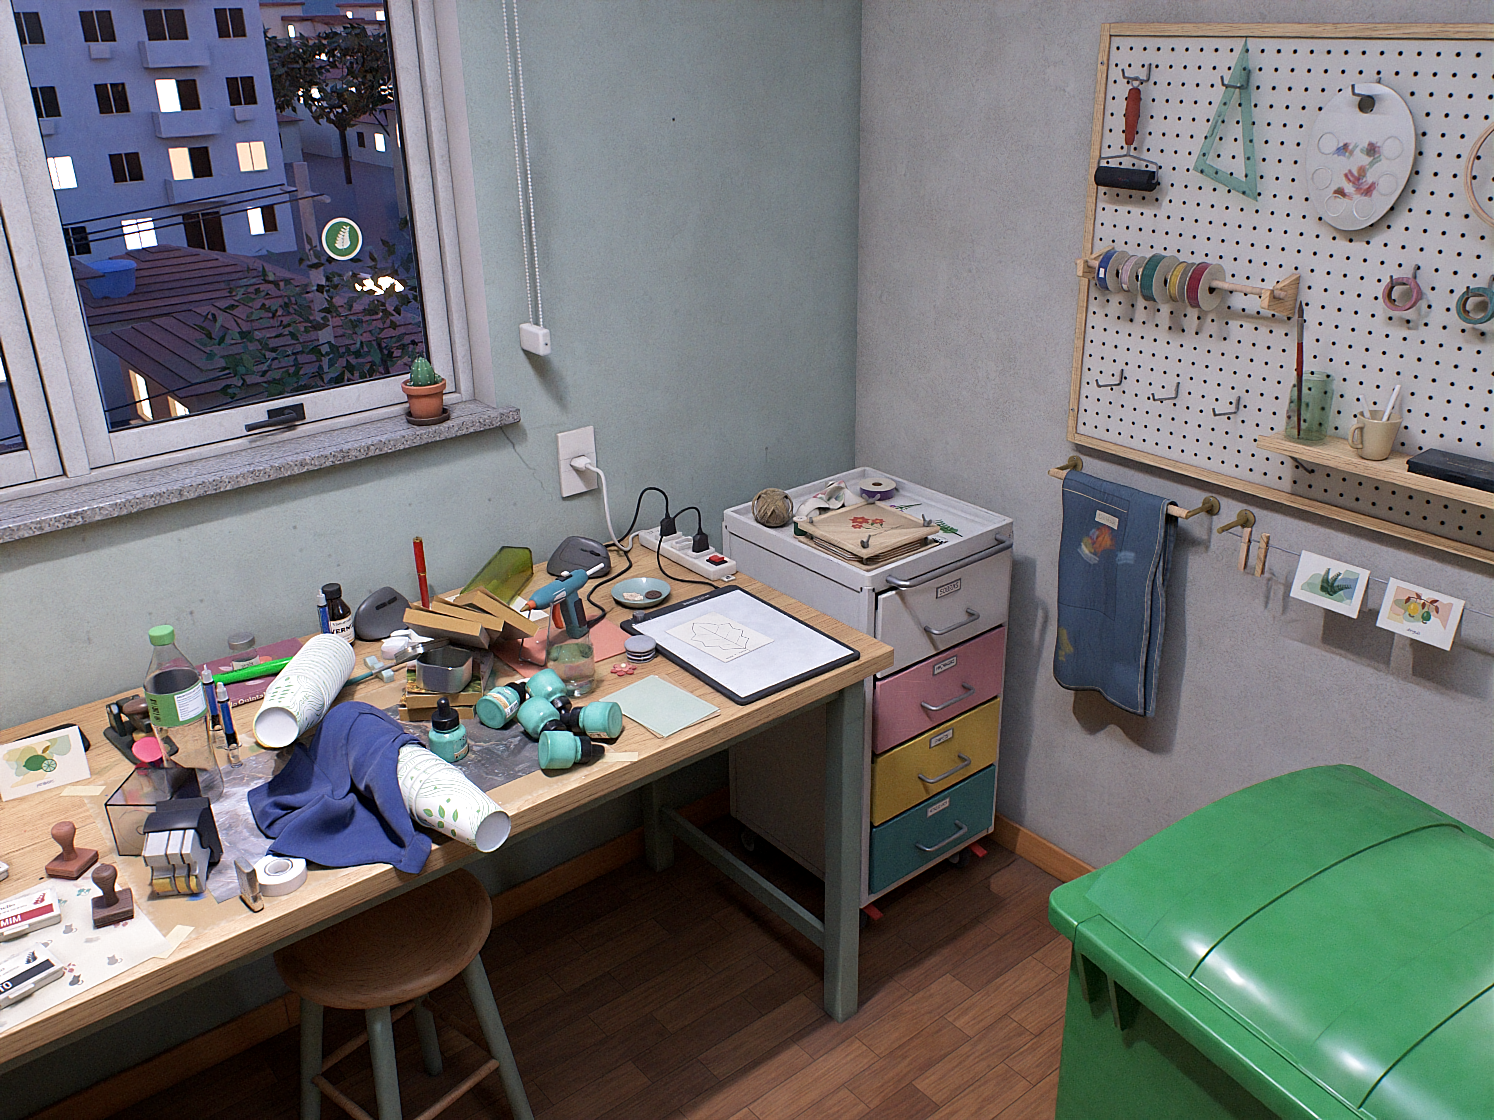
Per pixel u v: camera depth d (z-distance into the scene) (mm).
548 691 1807
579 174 2174
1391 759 2008
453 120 2056
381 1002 1726
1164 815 2397
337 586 2011
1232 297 1986
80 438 1866
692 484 2540
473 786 1554
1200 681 2253
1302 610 2060
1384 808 1482
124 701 1797
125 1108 2142
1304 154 1839
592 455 2354
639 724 1812
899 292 2577
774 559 2341
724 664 1952
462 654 1861
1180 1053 1324
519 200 2117
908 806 2392
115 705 1793
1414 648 1931
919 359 2582
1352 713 2039
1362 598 1907
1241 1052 1208
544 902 2605
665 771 1835
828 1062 2206
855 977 2275
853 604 2196
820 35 2411
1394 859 1387
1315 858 1383
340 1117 2116
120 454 1923
